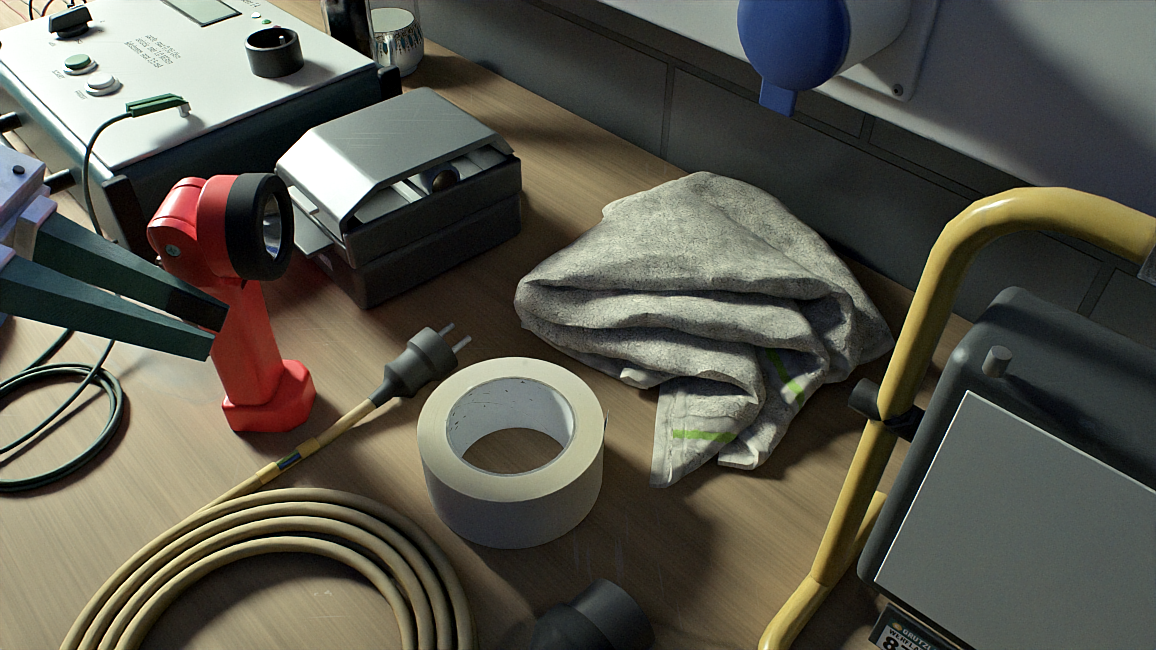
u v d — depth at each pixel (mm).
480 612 484
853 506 428
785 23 354
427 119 673
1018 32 350
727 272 614
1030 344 313
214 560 488
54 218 457
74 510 529
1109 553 305
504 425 580
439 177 704
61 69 748
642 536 522
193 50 774
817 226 742
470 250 698
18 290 420
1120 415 287
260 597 489
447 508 508
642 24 772
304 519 508
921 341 346
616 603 435
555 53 879
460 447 557
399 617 472
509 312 669
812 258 681
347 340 644
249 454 564
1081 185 362
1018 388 300
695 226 654
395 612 475
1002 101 370
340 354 633
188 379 613
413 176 687
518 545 512
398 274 658
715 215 675
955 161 616
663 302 605
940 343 648
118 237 678
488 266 710
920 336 345
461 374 551
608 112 865
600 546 517
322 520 507
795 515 534
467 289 688
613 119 865
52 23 784
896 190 665
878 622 425
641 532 524
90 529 519
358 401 600
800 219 752
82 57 747
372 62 756
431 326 656
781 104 380
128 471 552
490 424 574
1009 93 366
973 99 379
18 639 465
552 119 885
